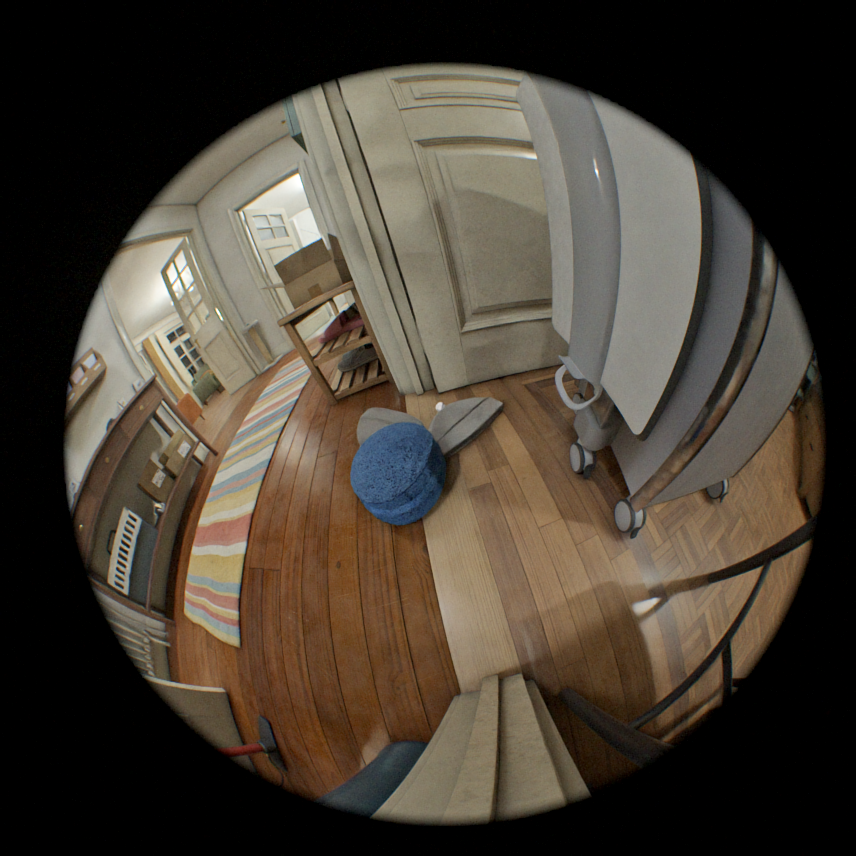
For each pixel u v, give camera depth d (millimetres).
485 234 381
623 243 103
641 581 258
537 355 695
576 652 220
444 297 510
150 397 420
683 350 93
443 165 215
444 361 667
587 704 101
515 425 597
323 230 1293
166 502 523
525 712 103
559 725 112
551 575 337
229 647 234
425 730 154
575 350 287
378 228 358
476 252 421
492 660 254
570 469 471
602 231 112
